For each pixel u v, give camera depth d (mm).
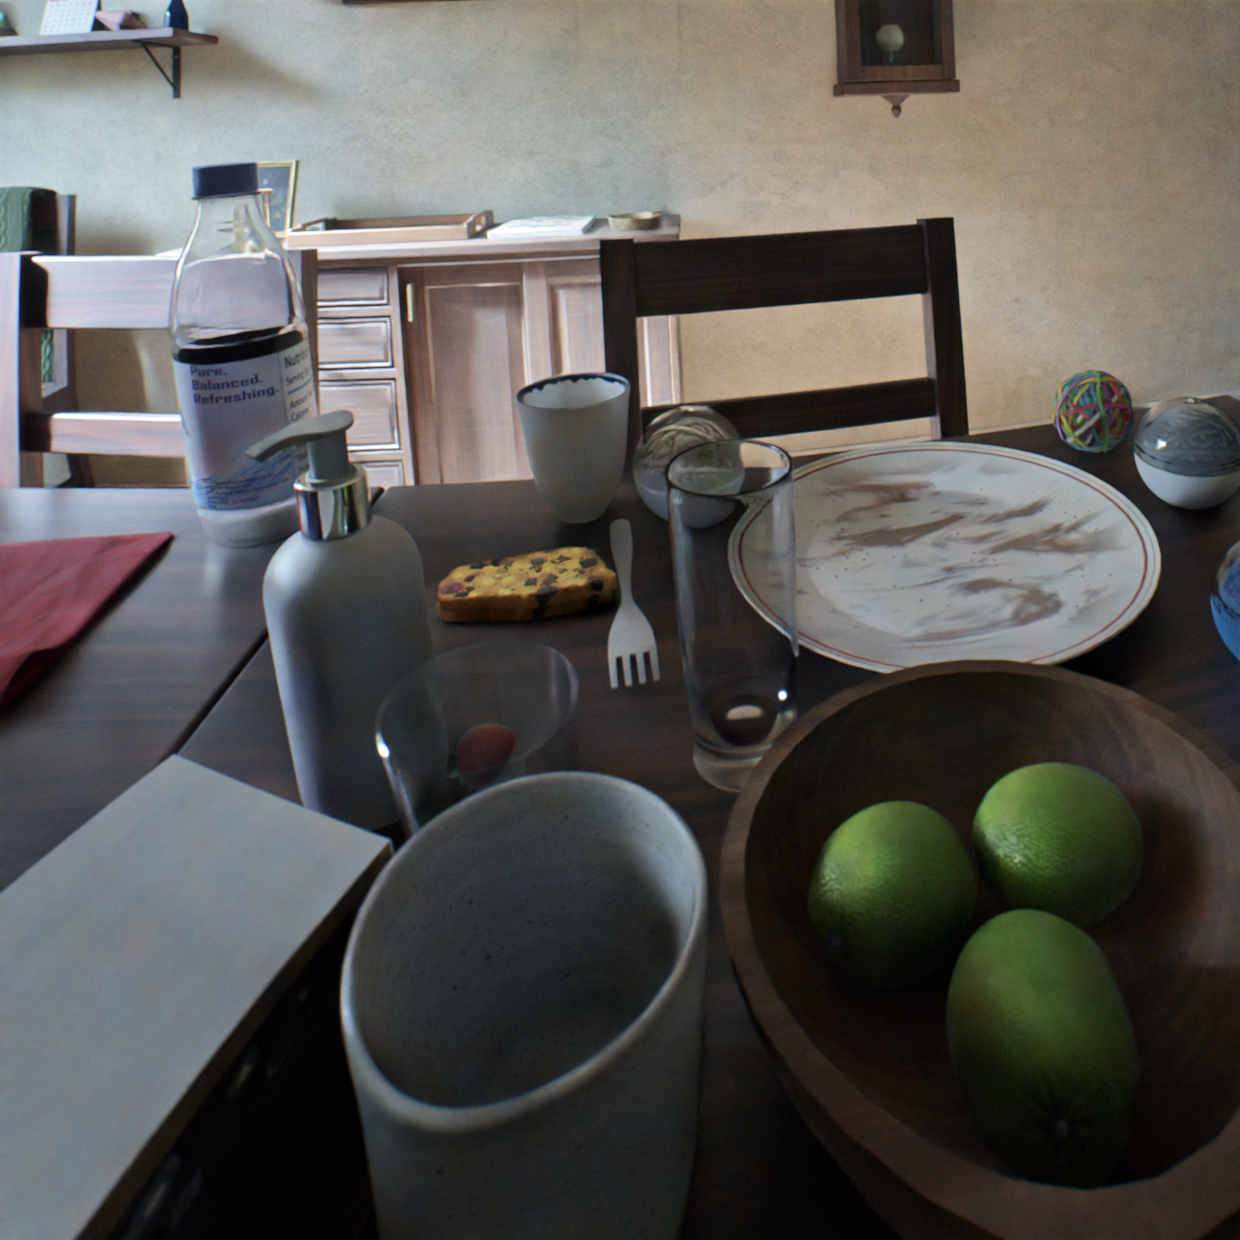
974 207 2165
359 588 252
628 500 534
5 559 394
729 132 2047
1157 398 2259
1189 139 2296
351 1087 146
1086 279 2223
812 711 253
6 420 671
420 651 270
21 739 270
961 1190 116
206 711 300
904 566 432
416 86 1905
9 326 685
